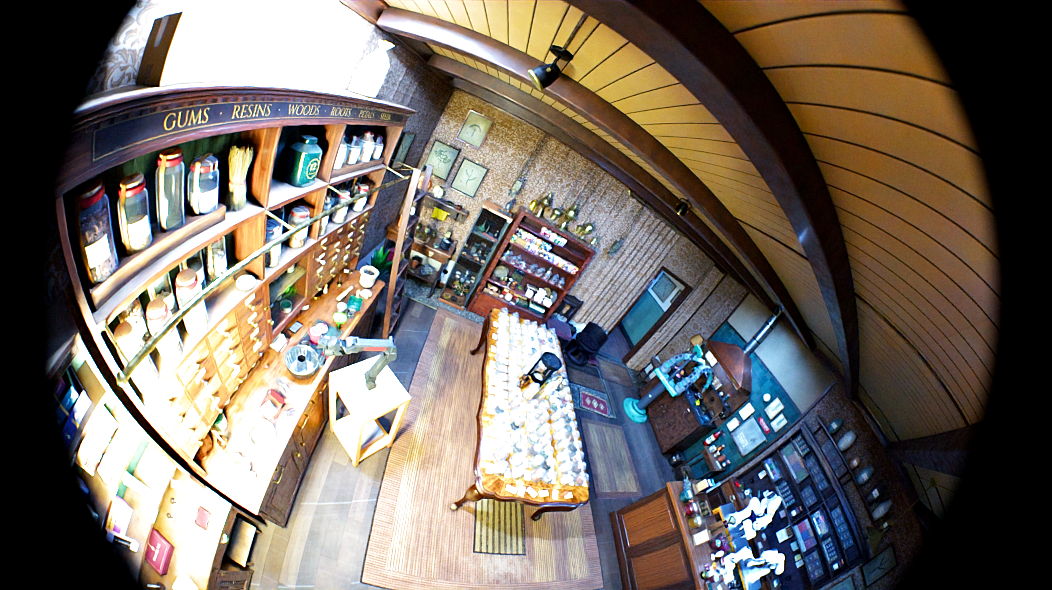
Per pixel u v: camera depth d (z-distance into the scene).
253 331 0.911
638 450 3.538
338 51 0.807
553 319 4.544
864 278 0.461
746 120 0.361
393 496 1.681
